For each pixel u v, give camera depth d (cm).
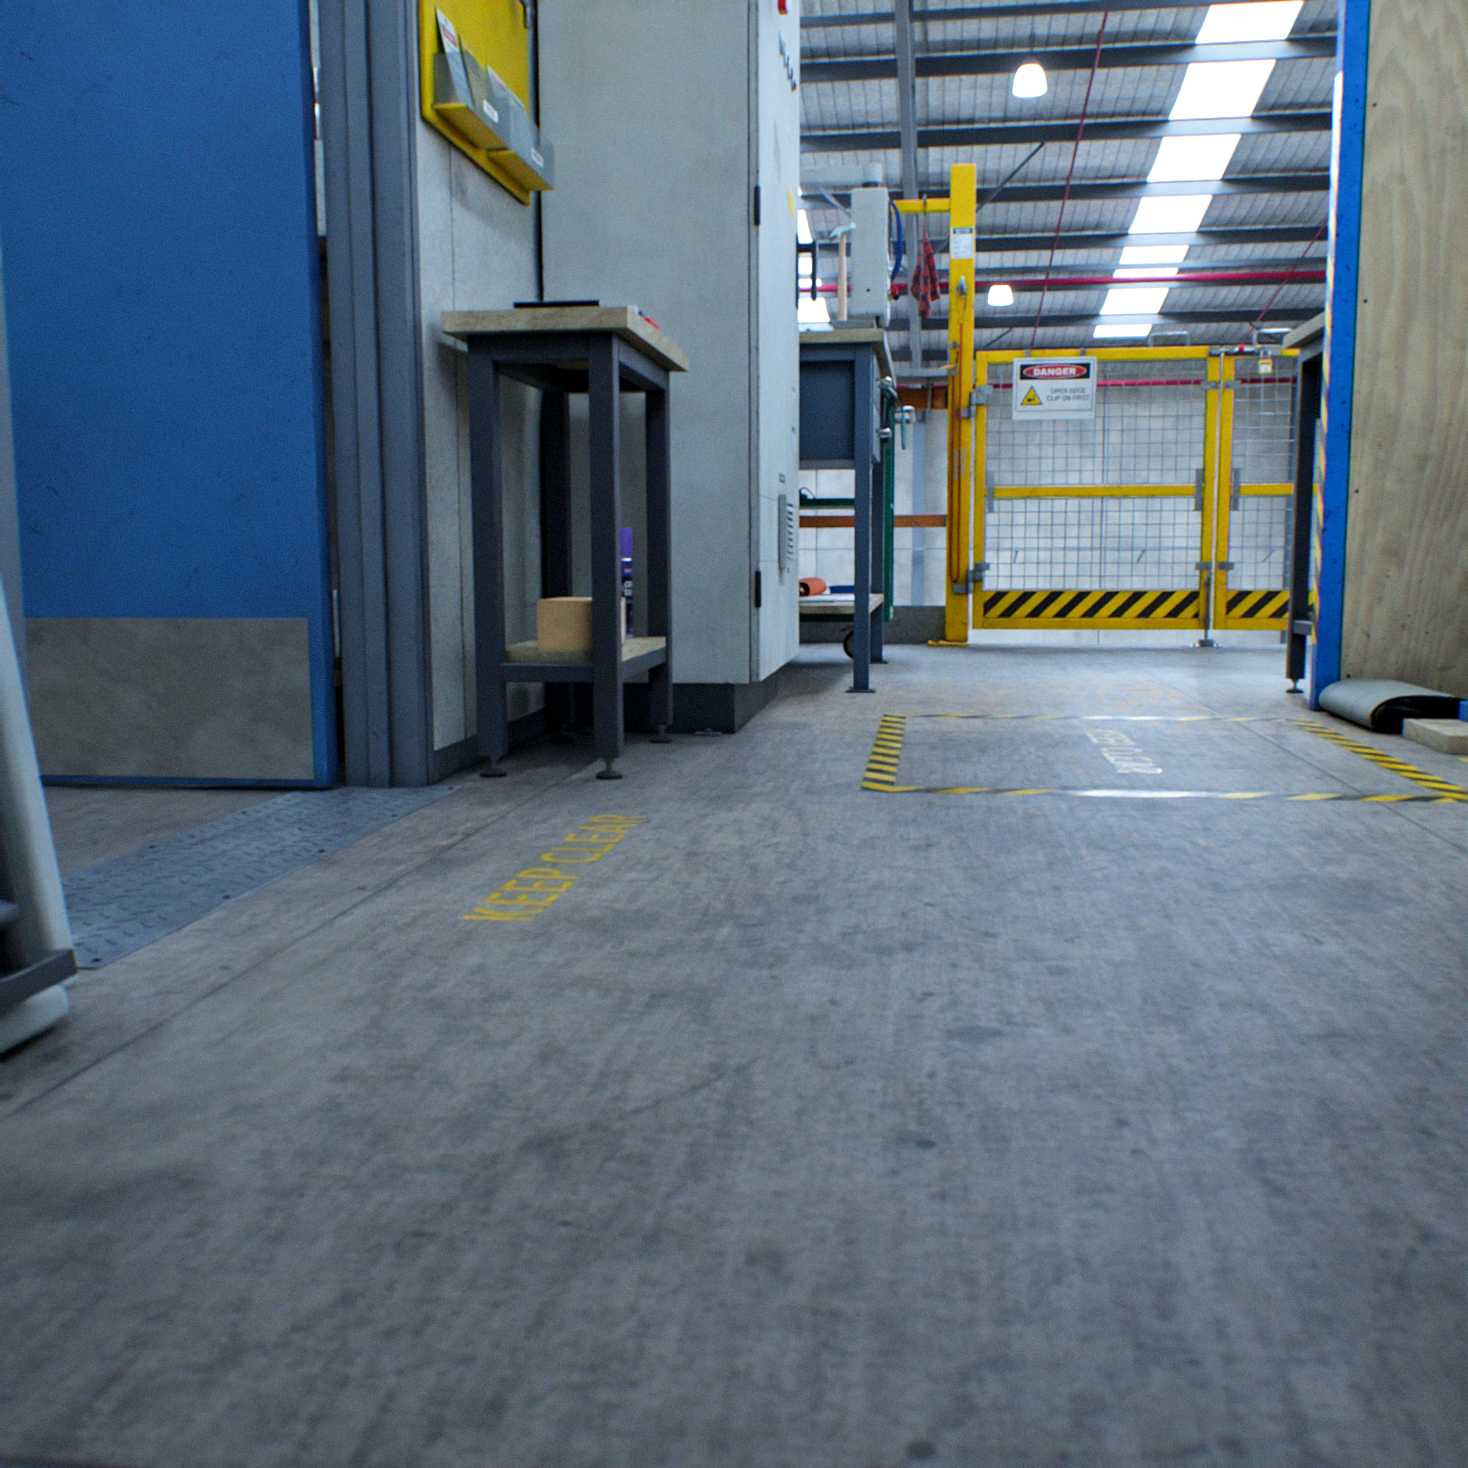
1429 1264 71.8
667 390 264.0
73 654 218.8
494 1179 82.0
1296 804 202.4
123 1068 100.1
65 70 208.5
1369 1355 63.7
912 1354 63.9
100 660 218.3
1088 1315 67.1
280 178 206.1
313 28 333.1
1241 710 322.6
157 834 184.3
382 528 214.5
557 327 217.1
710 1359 63.6
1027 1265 71.8
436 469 224.5
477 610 227.0
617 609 224.5
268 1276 71.1
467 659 240.6
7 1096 95.0
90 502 215.7
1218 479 536.2
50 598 218.4
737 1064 100.3
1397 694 281.0
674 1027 108.2
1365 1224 76.1
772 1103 93.2
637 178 273.7
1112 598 548.4
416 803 205.3
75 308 212.5
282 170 205.9
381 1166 83.8
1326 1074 97.9
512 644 266.2
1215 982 118.9
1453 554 311.1
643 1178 82.1
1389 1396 60.6
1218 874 158.7
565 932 135.6
